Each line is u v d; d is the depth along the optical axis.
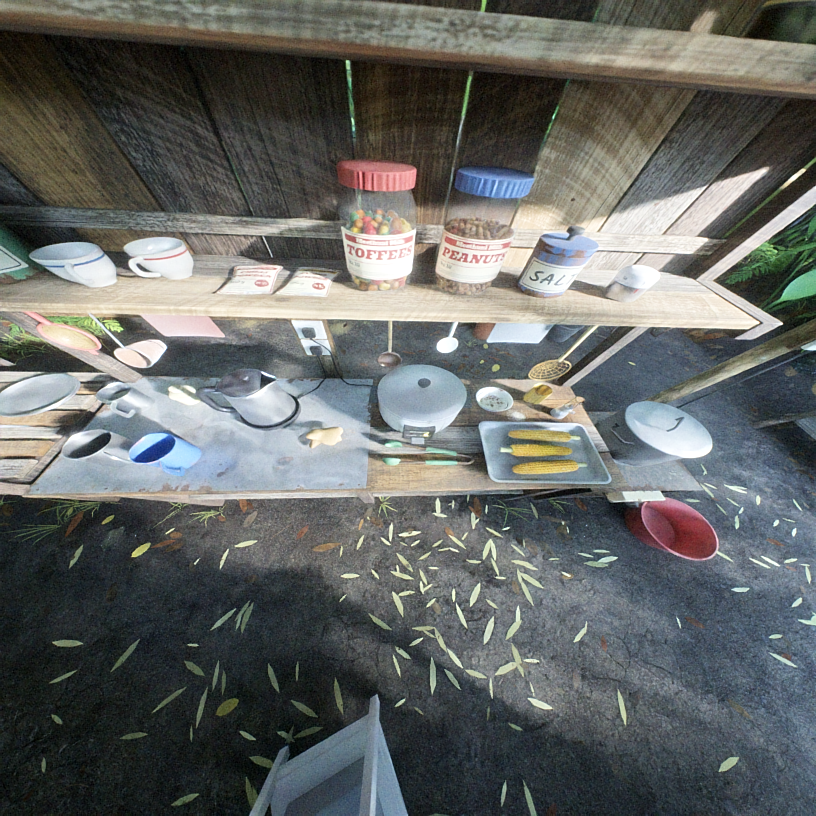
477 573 1.209
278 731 0.887
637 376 2.154
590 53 0.190
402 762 0.859
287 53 0.286
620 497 1.067
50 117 0.345
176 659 0.983
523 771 0.860
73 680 0.937
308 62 0.309
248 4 0.169
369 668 0.994
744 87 0.262
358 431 0.829
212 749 0.856
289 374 1.966
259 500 1.368
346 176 0.310
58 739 0.853
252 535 1.262
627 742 0.910
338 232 0.479
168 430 0.797
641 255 0.552
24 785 0.796
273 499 1.375
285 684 0.957
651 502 1.395
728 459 1.680
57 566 1.146
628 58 0.193
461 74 0.320
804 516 1.464
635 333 0.725
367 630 1.063
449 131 0.366
